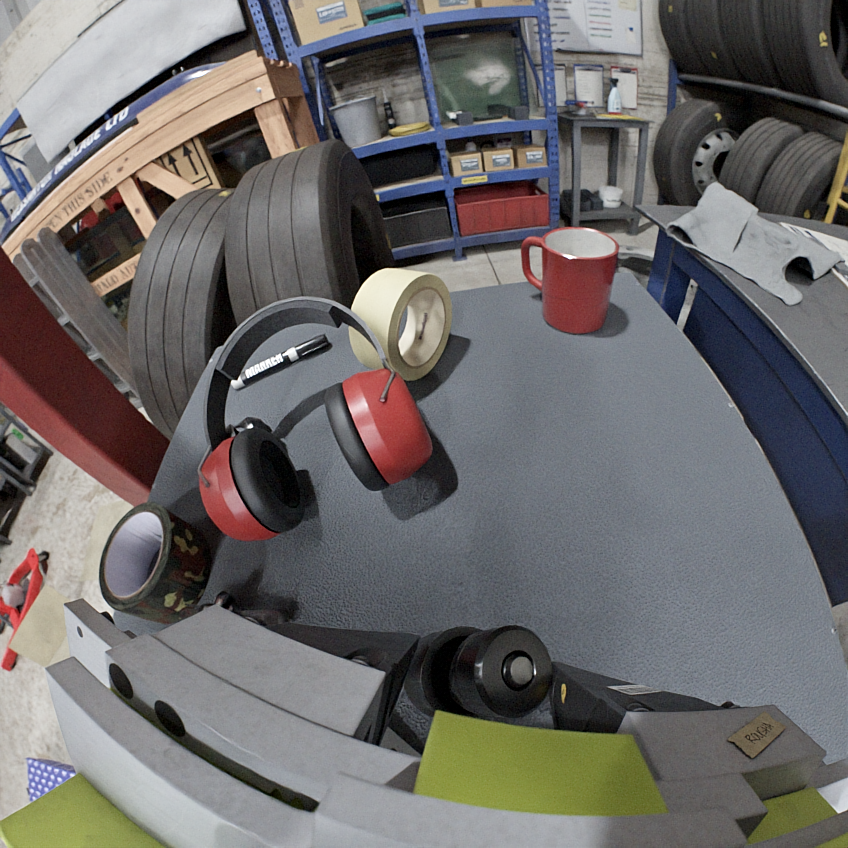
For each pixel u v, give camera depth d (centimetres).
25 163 114.1
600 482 25.8
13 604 106.0
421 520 27.1
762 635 15.5
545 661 9.5
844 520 20.6
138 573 26.8
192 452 37.2
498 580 23.1
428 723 17.9
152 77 103.7
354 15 104.7
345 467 31.6
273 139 112.7
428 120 194.4
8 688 82.3
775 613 15.9
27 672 89.5
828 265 25.3
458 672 9.5
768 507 20.5
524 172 174.1
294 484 28.9
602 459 27.0
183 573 24.0
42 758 62.4
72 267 130.5
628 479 25.4
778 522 19.6
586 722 6.4
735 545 19.9
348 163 84.6
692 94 152.9
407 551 25.7
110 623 5.6
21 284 23.6
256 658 5.4
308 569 26.1
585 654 18.7
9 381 24.1
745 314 28.6
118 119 91.8
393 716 18.5
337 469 31.6
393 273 30.9
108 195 145.6
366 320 30.3
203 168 118.5
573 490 26.0
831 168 72.2
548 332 37.6
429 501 28.0
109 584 22.1
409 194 185.8
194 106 92.4
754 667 14.4
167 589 22.5
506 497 26.9
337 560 26.2
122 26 73.7
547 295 35.4
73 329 158.5
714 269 29.1
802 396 22.4
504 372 35.1
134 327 74.9
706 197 32.0
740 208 29.8
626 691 6.9
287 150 117.5
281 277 70.5
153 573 22.0
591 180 224.6
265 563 27.0
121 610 20.3
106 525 140.0
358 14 104.5
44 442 214.5
